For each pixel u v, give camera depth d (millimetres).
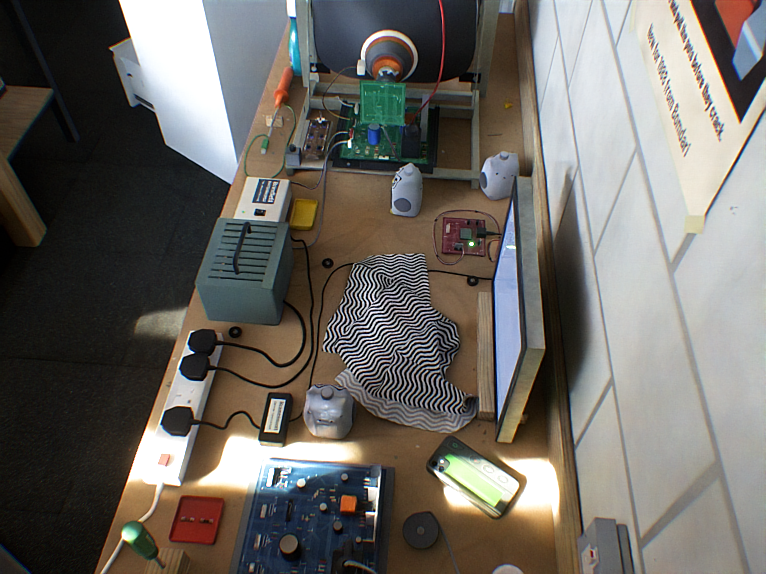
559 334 1208
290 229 1501
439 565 1039
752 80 559
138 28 2441
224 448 1157
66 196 2695
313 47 1759
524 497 1112
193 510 1083
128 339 2253
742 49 581
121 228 2586
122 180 2763
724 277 587
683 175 691
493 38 1699
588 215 1082
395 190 1469
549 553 1055
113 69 3278
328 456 1151
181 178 2779
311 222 1513
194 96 2495
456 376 1261
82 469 1954
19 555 1796
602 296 960
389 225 1516
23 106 2601
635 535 763
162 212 2647
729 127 595
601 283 970
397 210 1507
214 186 2752
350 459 1149
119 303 2350
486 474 1125
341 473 1121
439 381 1228
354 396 1227
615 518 836
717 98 624
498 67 1943
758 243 534
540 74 1653
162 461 1097
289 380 1242
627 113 910
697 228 646
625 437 818
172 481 1097
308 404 1103
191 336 1240
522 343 949
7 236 2432
